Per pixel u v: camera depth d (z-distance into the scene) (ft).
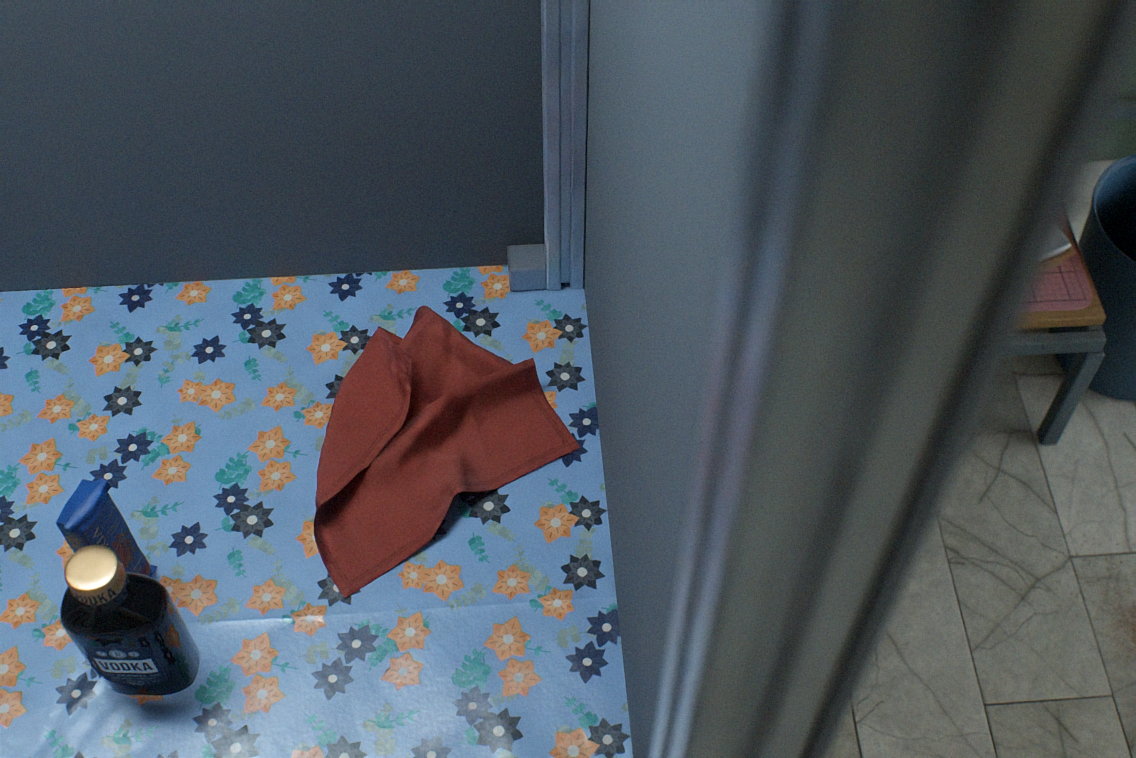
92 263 3.398
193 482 3.118
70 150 3.084
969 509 6.285
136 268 3.427
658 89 1.712
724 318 0.707
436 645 2.880
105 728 2.754
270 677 2.830
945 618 5.942
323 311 3.432
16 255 3.351
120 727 2.756
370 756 2.729
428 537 3.021
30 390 3.269
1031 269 0.566
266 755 2.726
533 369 3.217
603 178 2.669
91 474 3.127
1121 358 6.406
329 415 3.238
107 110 2.997
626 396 2.426
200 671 2.835
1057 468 6.427
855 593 0.804
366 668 2.846
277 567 2.988
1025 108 0.489
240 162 3.159
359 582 2.963
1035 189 0.529
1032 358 6.829
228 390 3.278
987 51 0.472
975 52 0.484
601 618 2.925
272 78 2.963
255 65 2.930
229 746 2.736
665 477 1.878
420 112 3.080
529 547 3.028
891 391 0.632
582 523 3.068
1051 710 5.683
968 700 5.707
